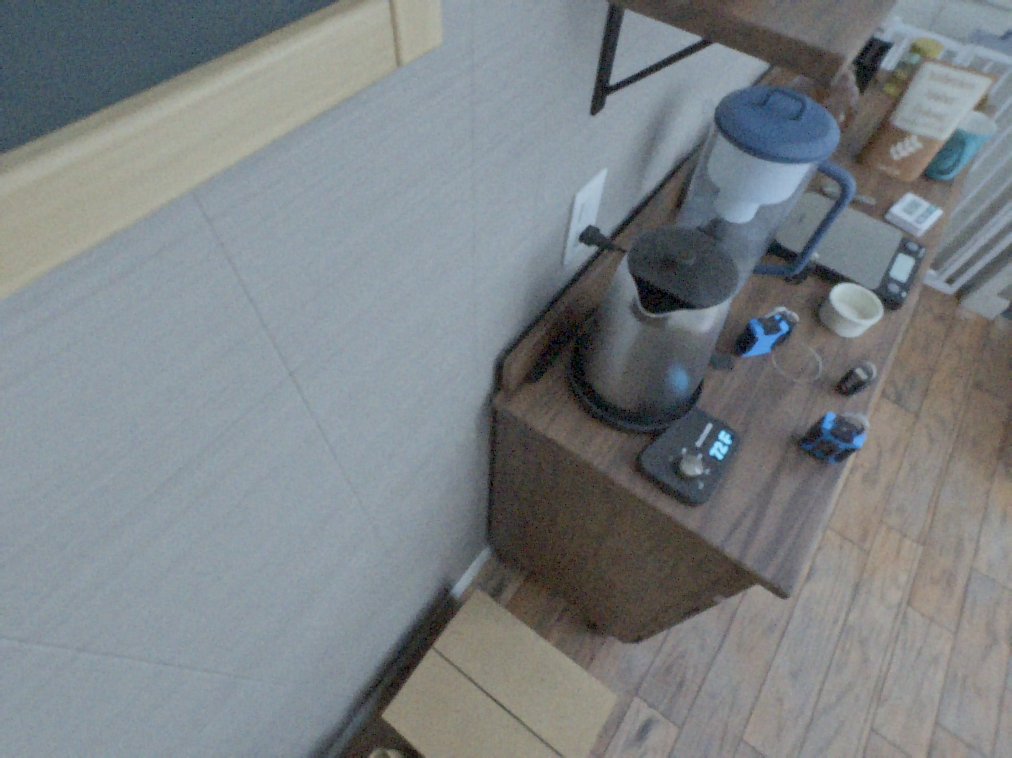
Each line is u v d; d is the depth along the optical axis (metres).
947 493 1.668
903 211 0.962
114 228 0.199
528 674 1.080
